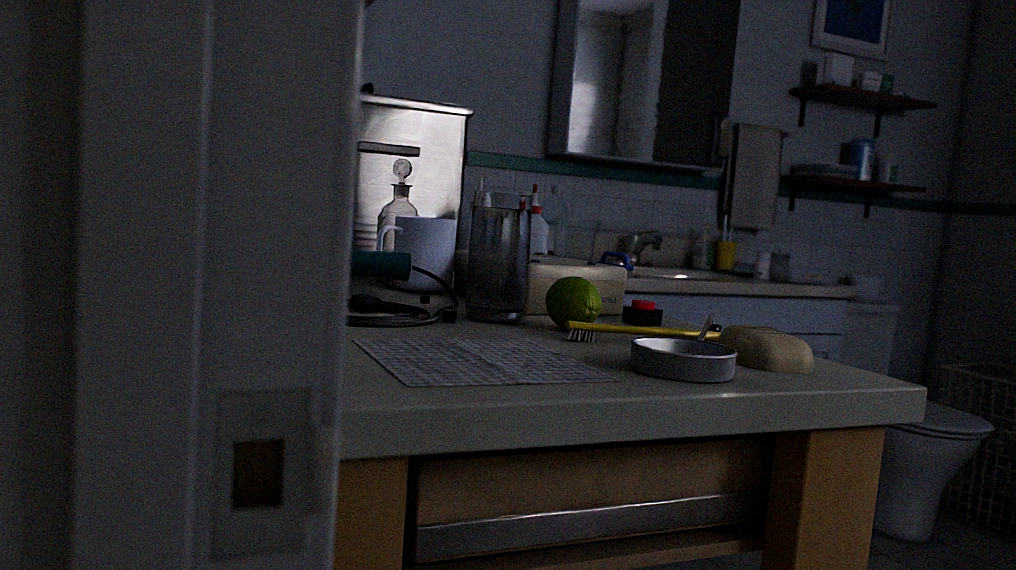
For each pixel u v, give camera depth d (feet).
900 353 10.849
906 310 10.789
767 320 7.535
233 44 0.783
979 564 8.143
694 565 7.592
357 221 3.870
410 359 1.960
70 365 0.759
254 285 0.821
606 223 8.642
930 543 8.602
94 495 0.750
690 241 9.049
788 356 2.212
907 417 2.144
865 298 9.715
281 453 0.901
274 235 0.822
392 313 2.745
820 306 7.796
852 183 9.210
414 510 1.829
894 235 10.508
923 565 8.010
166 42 0.726
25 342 0.741
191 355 0.770
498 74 7.902
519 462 1.912
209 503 0.830
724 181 9.193
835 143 9.871
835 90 8.967
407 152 3.897
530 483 1.933
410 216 3.551
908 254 10.664
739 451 2.200
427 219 3.321
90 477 0.746
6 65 0.707
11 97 0.712
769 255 7.880
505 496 1.908
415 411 1.547
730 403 1.878
